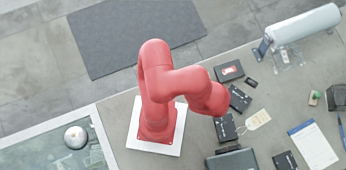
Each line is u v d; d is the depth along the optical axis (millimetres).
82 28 2722
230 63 1665
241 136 1601
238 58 1690
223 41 2706
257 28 2733
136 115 1611
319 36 1718
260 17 2755
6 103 2586
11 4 2775
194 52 2685
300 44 1708
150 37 2706
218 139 1592
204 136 1600
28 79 2630
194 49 2691
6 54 2676
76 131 1552
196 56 2678
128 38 2703
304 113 1627
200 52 2684
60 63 2660
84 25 2727
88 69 2643
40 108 2578
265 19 2751
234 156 1513
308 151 1575
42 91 2608
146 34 2711
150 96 1156
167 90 1138
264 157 1579
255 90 1652
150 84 1152
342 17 1742
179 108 1619
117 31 2716
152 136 1512
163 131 1516
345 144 1582
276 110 1630
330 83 1661
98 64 2653
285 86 1657
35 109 2576
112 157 1577
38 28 2727
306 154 1572
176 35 2710
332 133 1605
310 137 1590
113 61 2659
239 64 1664
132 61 2659
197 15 2750
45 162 2038
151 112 1330
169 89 1138
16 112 2570
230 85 1658
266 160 1576
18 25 2733
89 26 2726
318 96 1578
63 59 2668
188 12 2756
